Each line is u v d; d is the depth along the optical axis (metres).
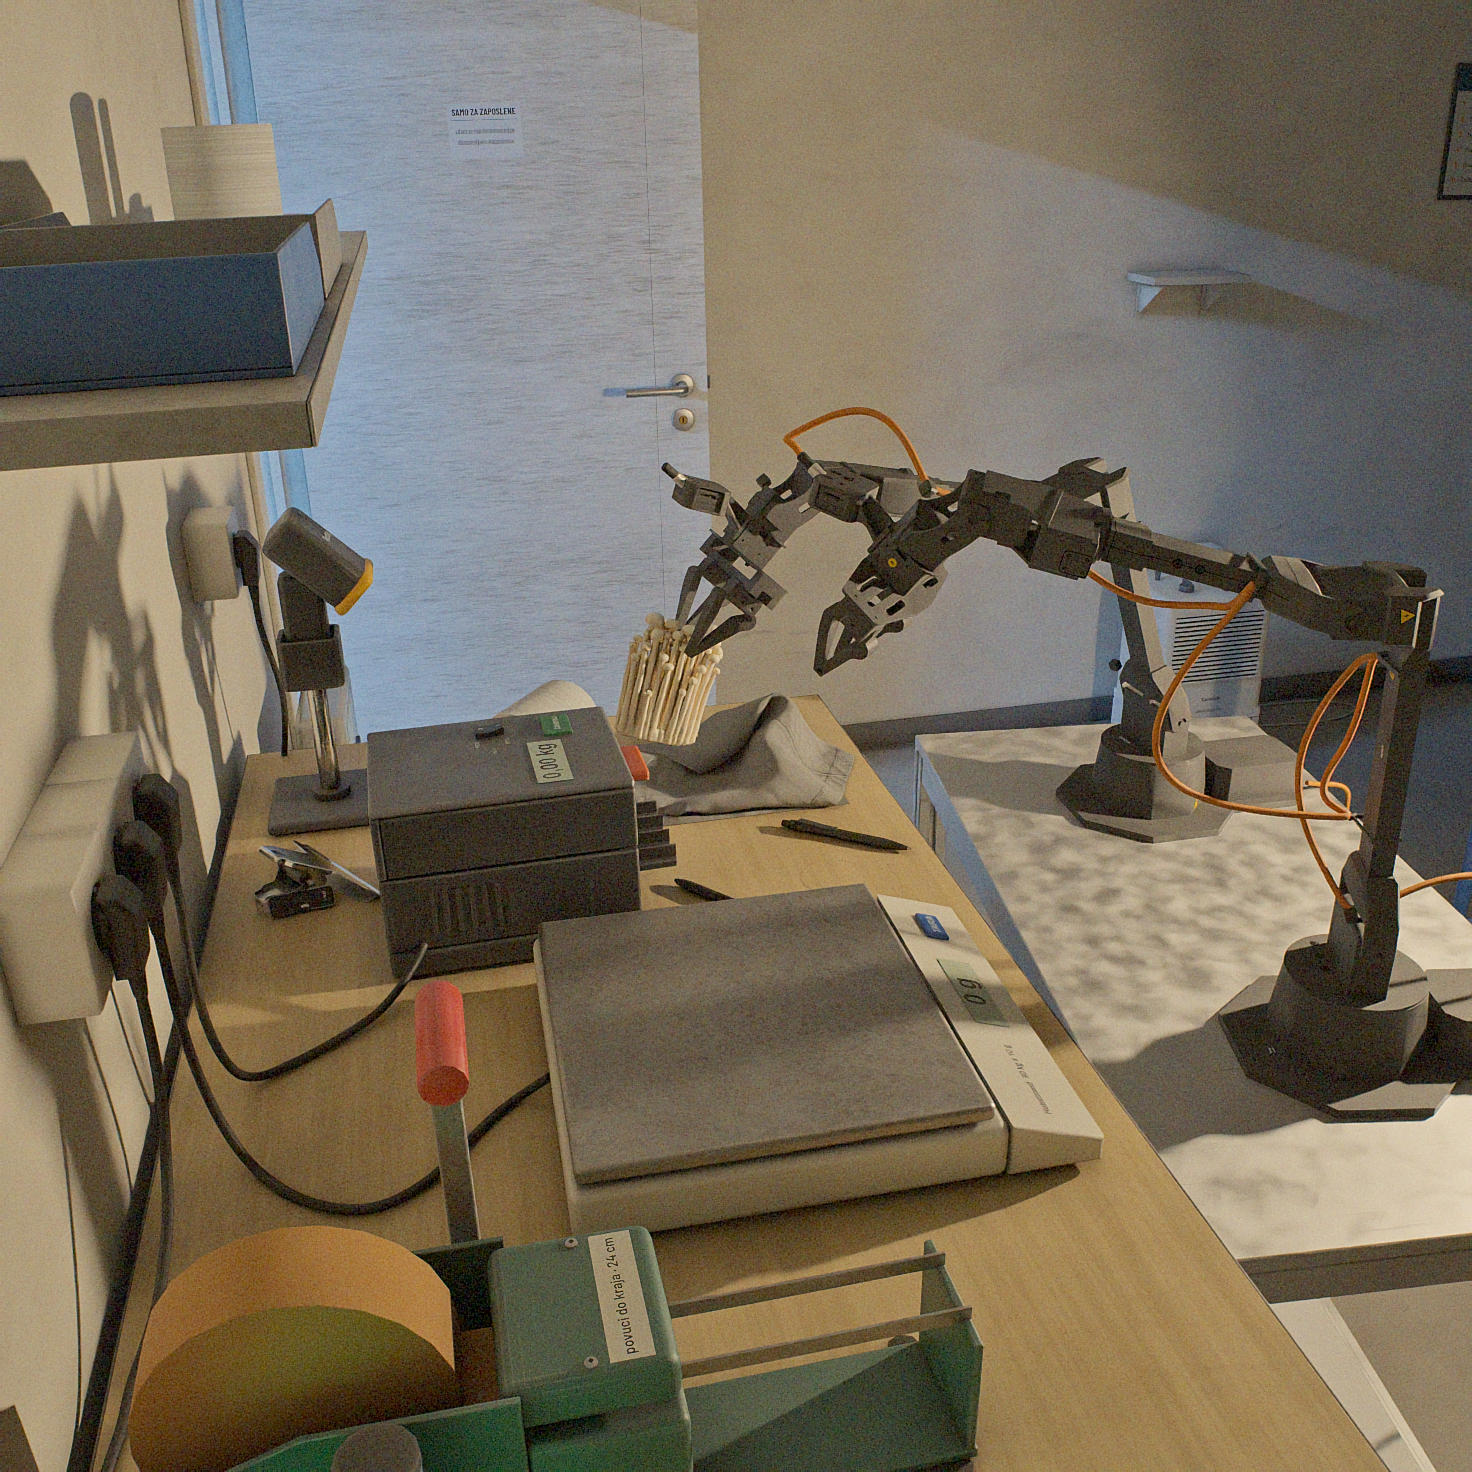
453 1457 0.638
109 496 1.121
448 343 2.788
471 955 1.191
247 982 1.190
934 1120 0.918
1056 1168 0.962
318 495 2.860
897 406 3.364
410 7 2.533
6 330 0.539
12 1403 0.682
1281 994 1.238
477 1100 1.042
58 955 0.754
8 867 0.766
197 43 1.796
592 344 2.843
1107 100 3.180
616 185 2.728
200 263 0.546
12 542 0.851
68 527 0.986
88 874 0.777
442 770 1.187
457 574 2.983
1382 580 1.088
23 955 0.749
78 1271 0.816
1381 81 3.305
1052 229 3.274
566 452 2.922
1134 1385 0.792
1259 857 1.579
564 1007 1.037
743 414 3.287
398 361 2.784
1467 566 3.931
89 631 1.015
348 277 0.959
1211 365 3.504
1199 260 3.385
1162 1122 1.168
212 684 1.514
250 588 1.496
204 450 0.518
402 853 1.137
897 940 1.114
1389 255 3.492
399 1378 0.649
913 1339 0.822
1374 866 1.160
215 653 1.554
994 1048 1.020
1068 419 3.476
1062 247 3.296
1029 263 3.294
